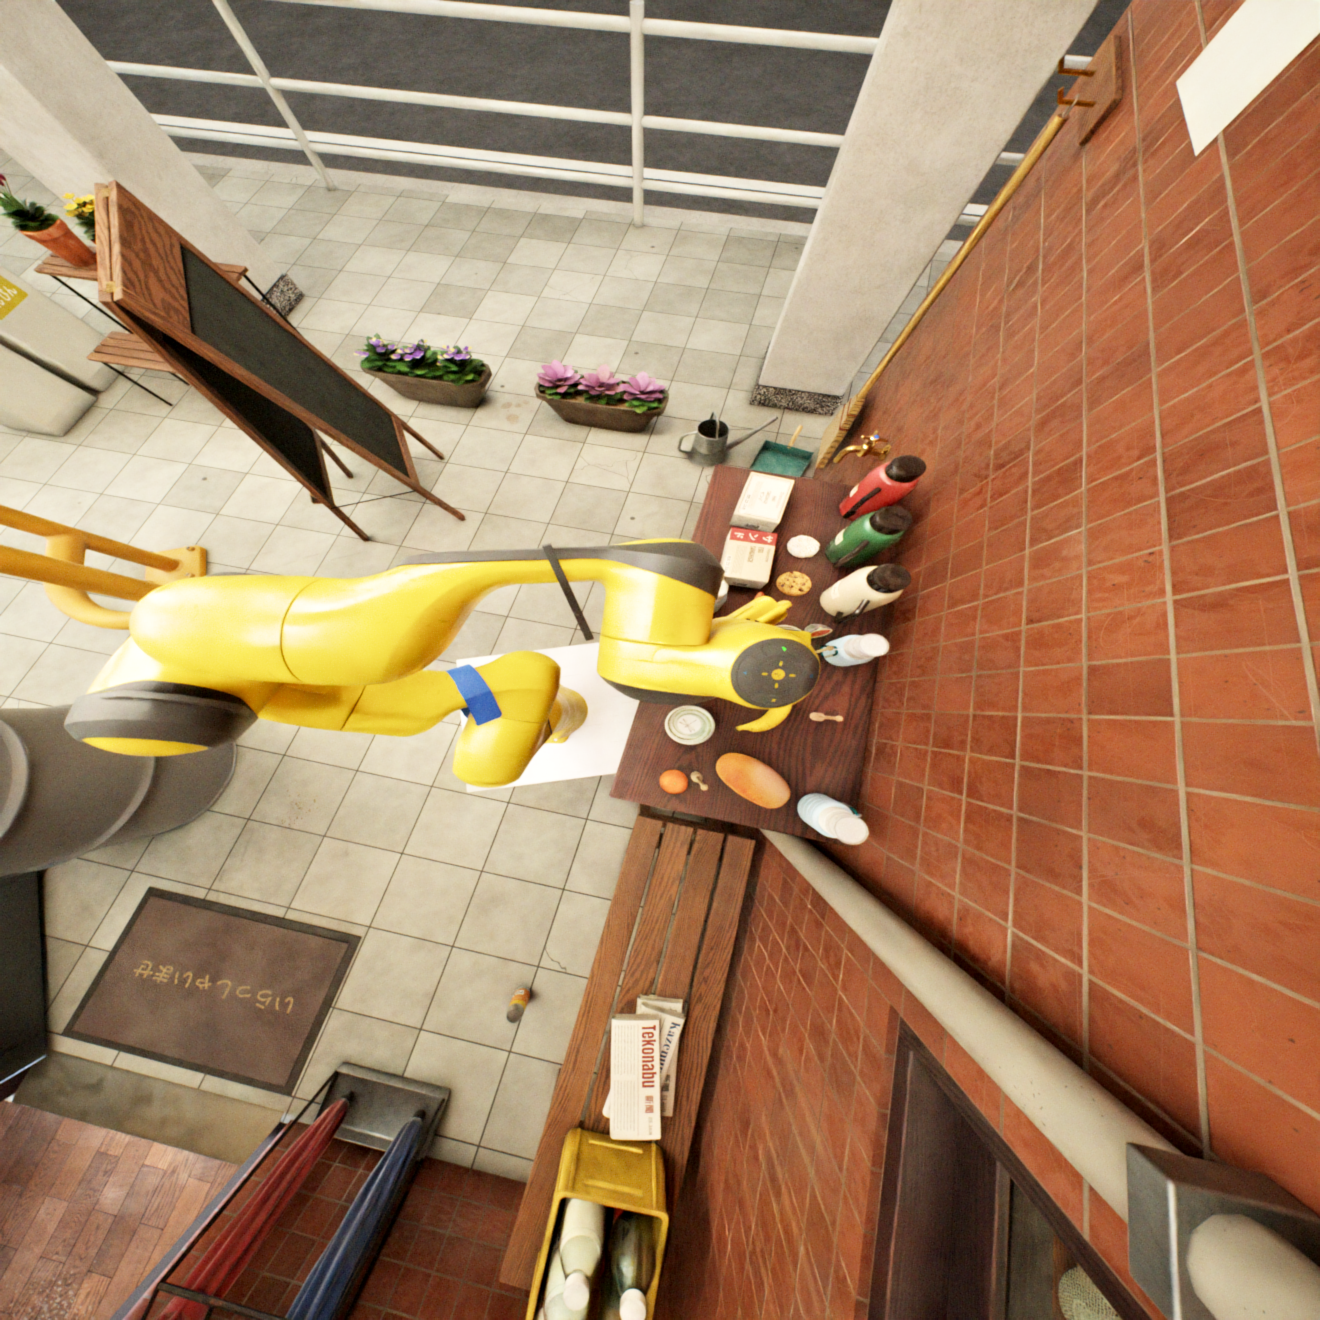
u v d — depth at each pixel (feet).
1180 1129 0.921
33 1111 4.069
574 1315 2.353
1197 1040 0.937
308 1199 3.487
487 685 1.723
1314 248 1.178
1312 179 1.234
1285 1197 0.760
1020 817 1.497
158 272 2.896
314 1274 2.868
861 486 2.781
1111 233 1.943
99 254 2.676
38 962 4.374
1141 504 1.425
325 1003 4.308
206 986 4.347
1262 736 0.985
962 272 3.388
